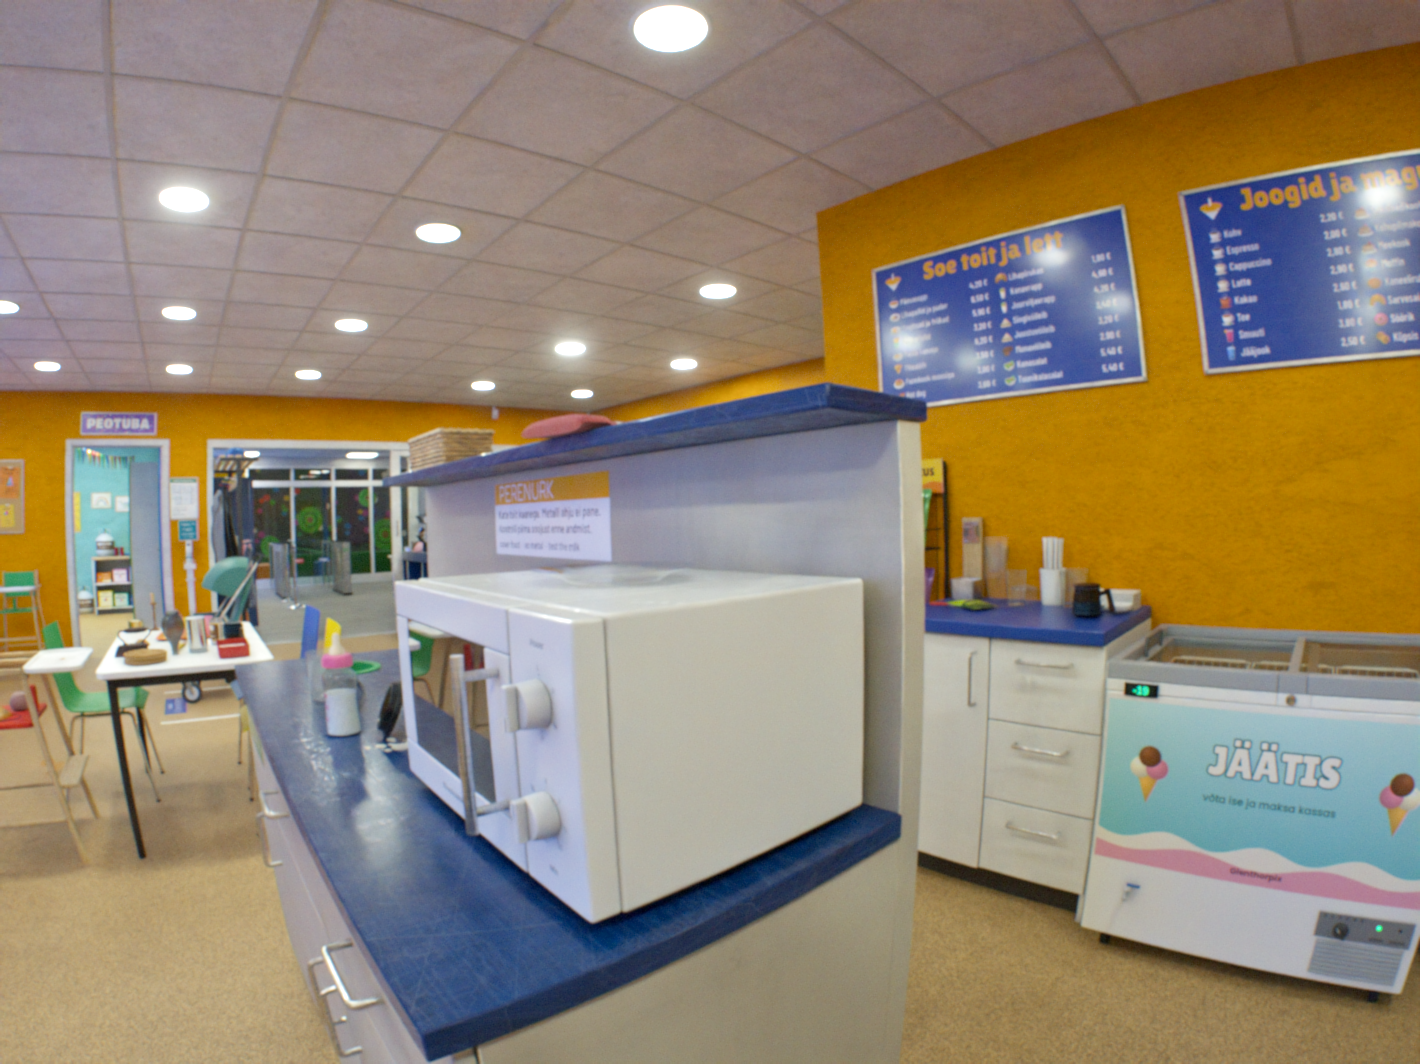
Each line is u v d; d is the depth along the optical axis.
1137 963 1.459
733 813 0.612
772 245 3.510
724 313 4.800
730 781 0.610
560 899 0.574
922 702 0.766
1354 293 1.486
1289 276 1.636
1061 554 2.203
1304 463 1.658
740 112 2.215
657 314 4.774
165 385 5.551
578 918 0.543
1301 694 1.215
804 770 0.676
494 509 1.513
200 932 1.610
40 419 4.947
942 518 2.668
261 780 1.389
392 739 1.023
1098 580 2.192
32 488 4.904
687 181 2.756
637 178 2.709
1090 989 1.402
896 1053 0.763
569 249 3.470
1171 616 1.994
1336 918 1.076
